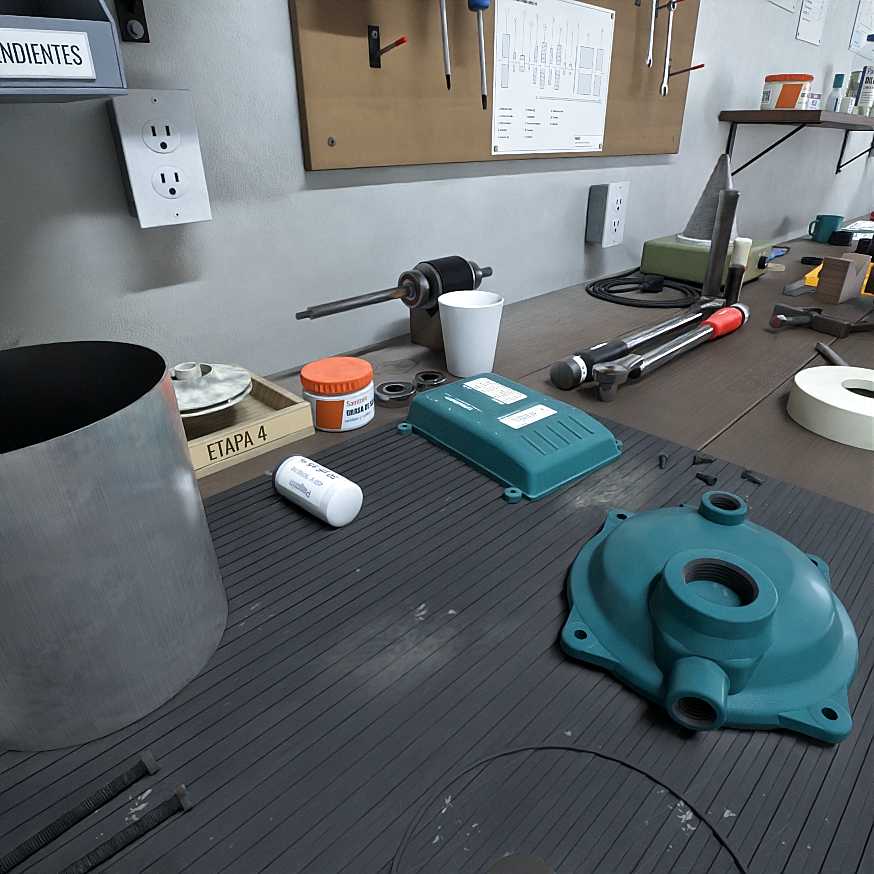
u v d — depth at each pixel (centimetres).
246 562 39.1
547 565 38.7
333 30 60.8
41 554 22.6
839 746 26.5
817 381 58.5
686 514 35.8
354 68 64.0
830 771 25.5
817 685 27.6
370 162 69.7
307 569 38.5
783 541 34.0
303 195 67.0
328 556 39.6
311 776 25.9
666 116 112.6
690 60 112.0
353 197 71.8
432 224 82.3
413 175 77.0
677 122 116.2
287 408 54.4
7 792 25.0
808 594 29.7
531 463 45.5
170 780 25.7
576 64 89.2
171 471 27.3
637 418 59.3
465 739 27.4
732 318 81.3
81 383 33.4
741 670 26.4
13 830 23.6
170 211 53.0
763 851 22.6
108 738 27.5
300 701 29.4
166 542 27.3
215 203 60.3
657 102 108.7
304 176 66.3
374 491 46.9
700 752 26.6
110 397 33.8
